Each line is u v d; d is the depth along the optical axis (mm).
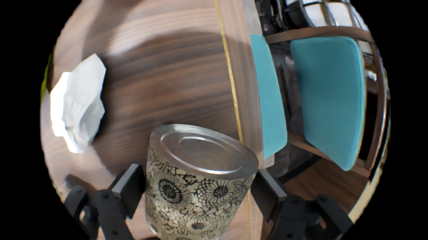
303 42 316
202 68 127
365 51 576
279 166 1279
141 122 123
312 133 428
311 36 282
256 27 880
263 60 440
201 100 135
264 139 515
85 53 88
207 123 142
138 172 86
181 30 113
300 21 698
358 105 205
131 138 124
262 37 426
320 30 247
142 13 97
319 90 328
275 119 510
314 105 373
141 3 93
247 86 144
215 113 142
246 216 204
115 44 98
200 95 133
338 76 240
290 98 1109
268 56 445
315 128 401
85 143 89
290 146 1253
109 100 109
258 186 93
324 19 520
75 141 80
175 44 115
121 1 85
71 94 72
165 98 125
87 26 79
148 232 160
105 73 102
